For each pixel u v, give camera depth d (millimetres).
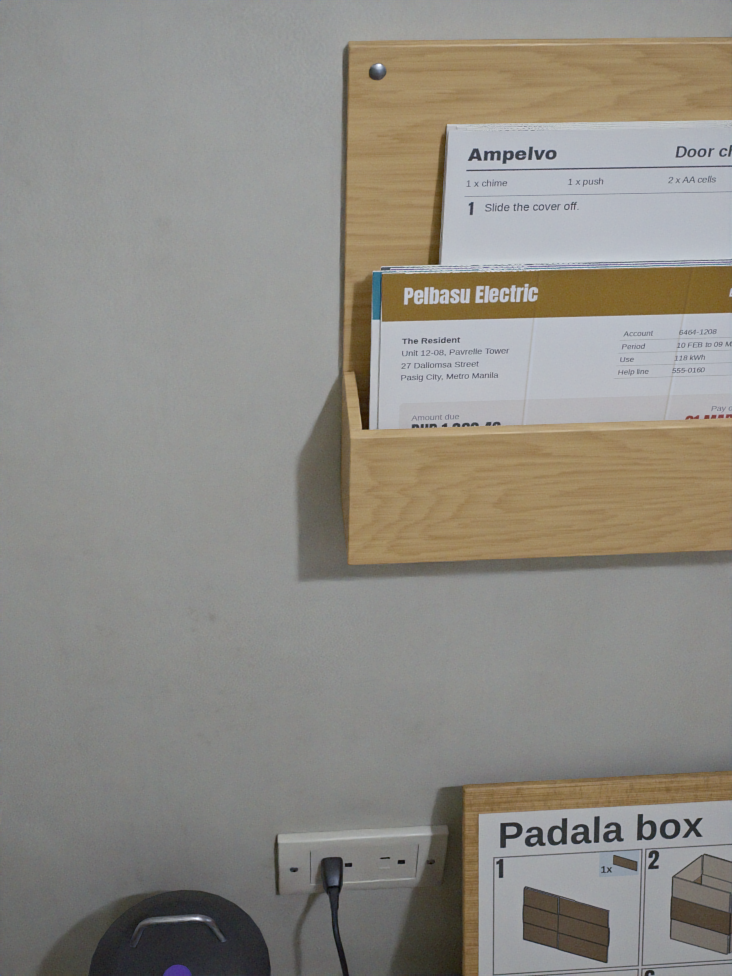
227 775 875
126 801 885
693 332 618
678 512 659
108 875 945
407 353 612
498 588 771
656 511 658
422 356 613
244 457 687
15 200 576
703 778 863
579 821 862
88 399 653
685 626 807
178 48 535
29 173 567
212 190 580
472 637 799
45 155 562
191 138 562
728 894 882
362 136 561
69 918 980
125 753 850
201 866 947
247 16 528
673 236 594
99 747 843
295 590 758
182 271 607
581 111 561
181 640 780
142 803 888
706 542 676
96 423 663
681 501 654
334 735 854
